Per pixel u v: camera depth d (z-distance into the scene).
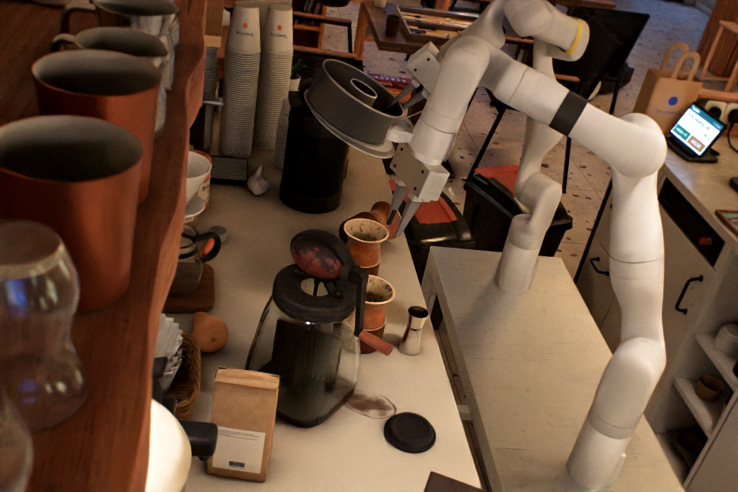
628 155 1.292
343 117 1.536
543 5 1.456
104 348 0.406
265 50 2.129
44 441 0.351
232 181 2.065
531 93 1.300
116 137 0.430
